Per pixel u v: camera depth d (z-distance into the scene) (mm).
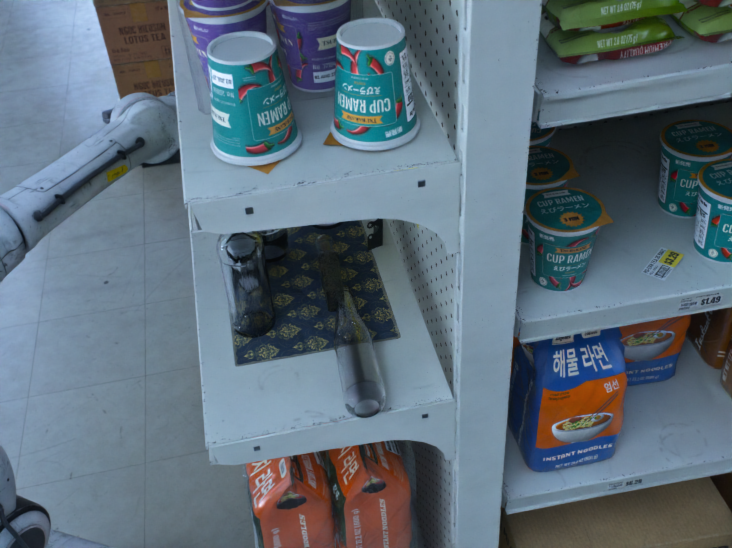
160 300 2641
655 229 1174
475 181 866
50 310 2634
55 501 2104
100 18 2909
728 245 1090
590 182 1267
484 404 1088
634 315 1091
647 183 1256
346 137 889
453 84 919
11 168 3256
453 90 923
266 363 1163
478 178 864
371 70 838
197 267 1328
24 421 2302
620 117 1416
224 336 1207
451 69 917
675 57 894
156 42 2992
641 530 1503
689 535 1492
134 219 2971
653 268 1112
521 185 880
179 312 2595
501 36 772
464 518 1236
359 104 860
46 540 1216
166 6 2922
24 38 4111
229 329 1218
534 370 1223
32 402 2352
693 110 1401
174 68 1053
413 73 1106
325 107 962
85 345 2508
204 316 1241
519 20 765
